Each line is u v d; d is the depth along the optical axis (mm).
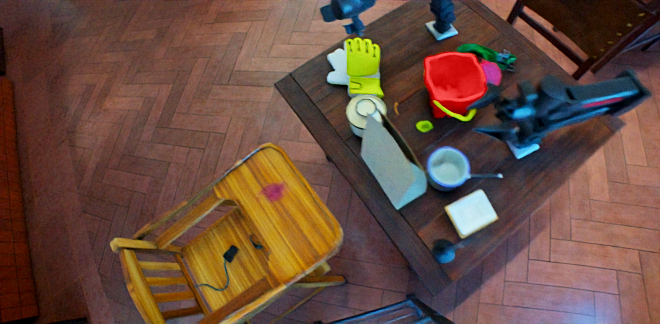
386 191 902
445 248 816
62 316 1736
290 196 944
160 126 2105
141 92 2270
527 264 1411
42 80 2669
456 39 1061
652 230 1338
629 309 1245
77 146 2225
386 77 1051
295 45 2133
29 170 2256
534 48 997
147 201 1913
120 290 1732
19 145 2396
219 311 872
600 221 1401
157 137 2077
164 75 2280
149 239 1817
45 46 2886
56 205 2063
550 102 587
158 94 2221
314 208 919
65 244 1925
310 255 874
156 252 988
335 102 1050
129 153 2080
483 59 913
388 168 797
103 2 2941
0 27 3206
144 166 2013
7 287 1699
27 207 2117
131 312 1670
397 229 876
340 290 1540
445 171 906
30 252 1960
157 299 822
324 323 1495
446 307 1420
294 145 1862
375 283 1523
